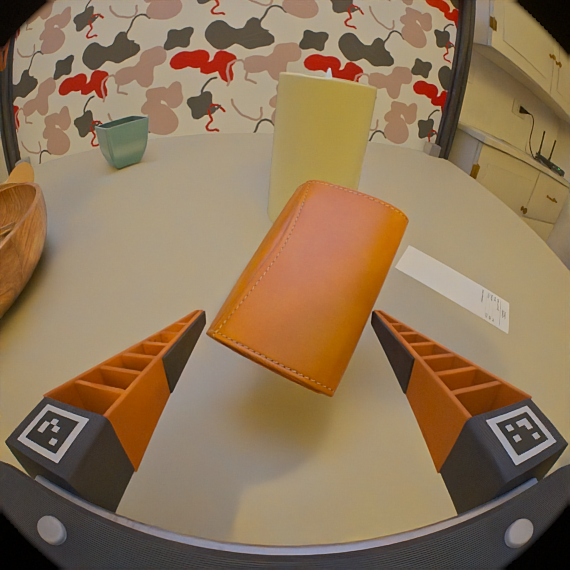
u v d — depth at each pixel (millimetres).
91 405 66
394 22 445
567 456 110
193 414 161
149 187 383
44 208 218
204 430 154
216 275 256
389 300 251
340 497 128
